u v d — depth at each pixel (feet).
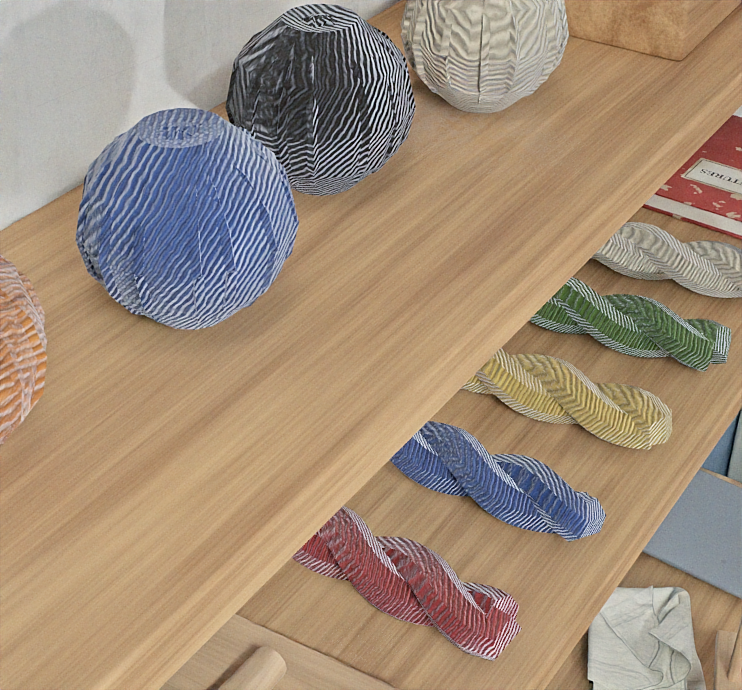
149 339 1.844
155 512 1.561
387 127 2.058
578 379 3.281
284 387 1.758
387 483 3.206
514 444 3.327
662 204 4.261
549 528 3.005
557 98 2.481
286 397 1.740
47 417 1.703
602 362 3.609
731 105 2.582
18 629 1.410
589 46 2.683
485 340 1.905
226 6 2.398
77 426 1.689
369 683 2.619
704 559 5.068
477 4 2.254
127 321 1.880
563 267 2.077
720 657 4.429
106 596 1.451
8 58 1.996
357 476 1.693
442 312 1.902
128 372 1.782
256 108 2.044
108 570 1.483
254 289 1.794
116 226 1.715
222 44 2.425
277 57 2.025
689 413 3.430
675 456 3.291
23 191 2.115
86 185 1.784
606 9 2.647
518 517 3.004
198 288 1.725
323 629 2.826
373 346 1.834
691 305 3.837
